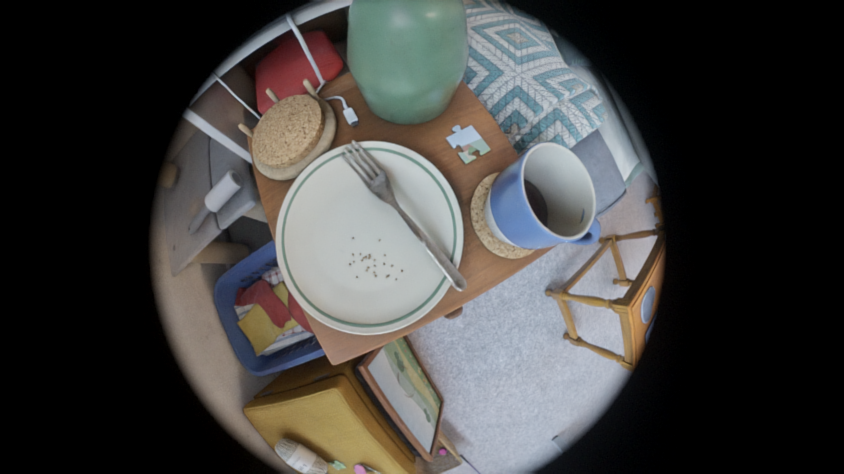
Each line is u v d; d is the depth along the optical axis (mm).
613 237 707
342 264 219
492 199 180
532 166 183
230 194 390
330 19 396
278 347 613
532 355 788
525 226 145
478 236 222
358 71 159
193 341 419
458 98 240
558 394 766
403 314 206
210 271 642
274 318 622
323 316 203
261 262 617
